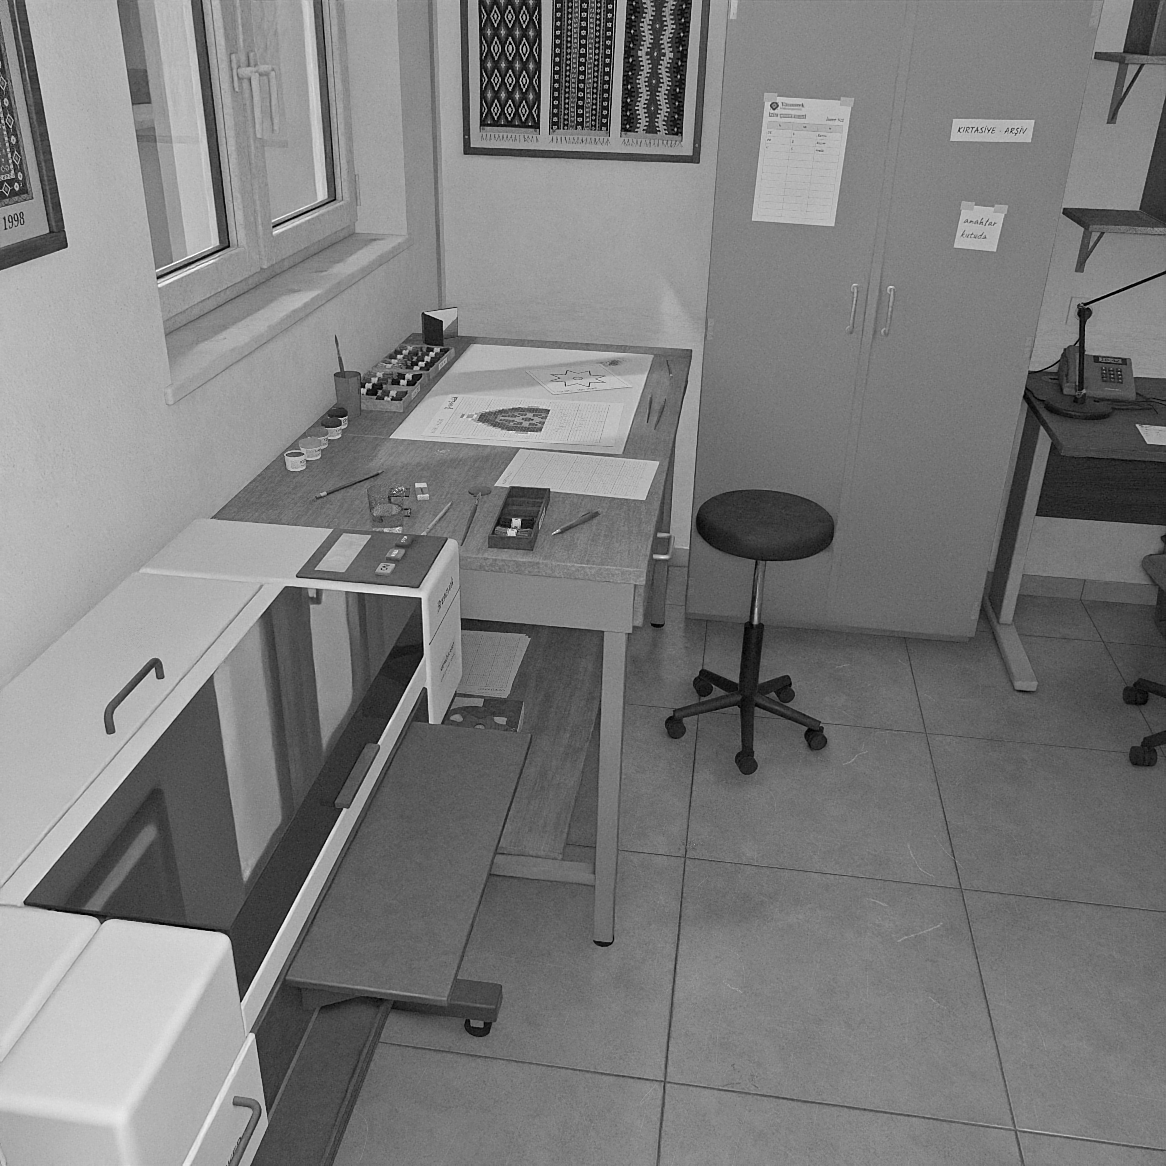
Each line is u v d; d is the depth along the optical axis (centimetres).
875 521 324.8
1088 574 367.8
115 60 163.2
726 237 296.3
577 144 331.5
